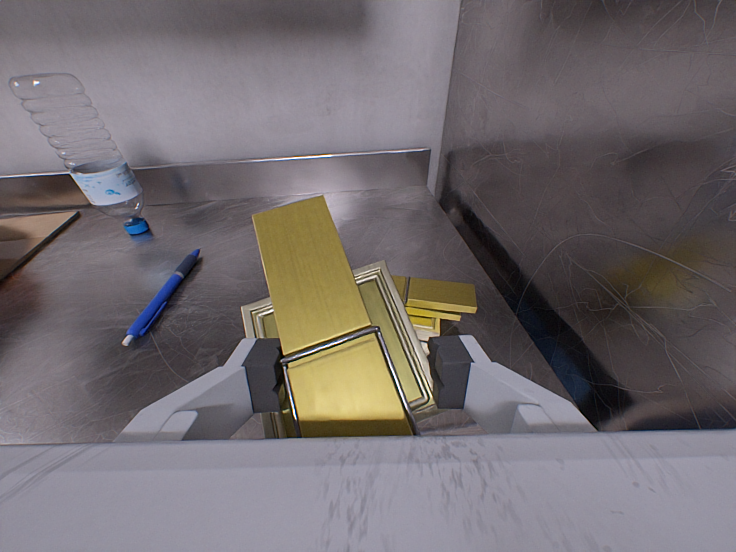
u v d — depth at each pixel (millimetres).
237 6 332
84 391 212
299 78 383
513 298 293
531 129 244
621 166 169
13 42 332
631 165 164
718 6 122
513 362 220
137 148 417
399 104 416
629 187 166
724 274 128
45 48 338
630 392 177
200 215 422
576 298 212
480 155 334
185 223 405
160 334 252
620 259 175
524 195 261
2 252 352
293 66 374
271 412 95
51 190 422
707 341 136
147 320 255
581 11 186
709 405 138
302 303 90
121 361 231
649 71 150
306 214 104
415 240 354
